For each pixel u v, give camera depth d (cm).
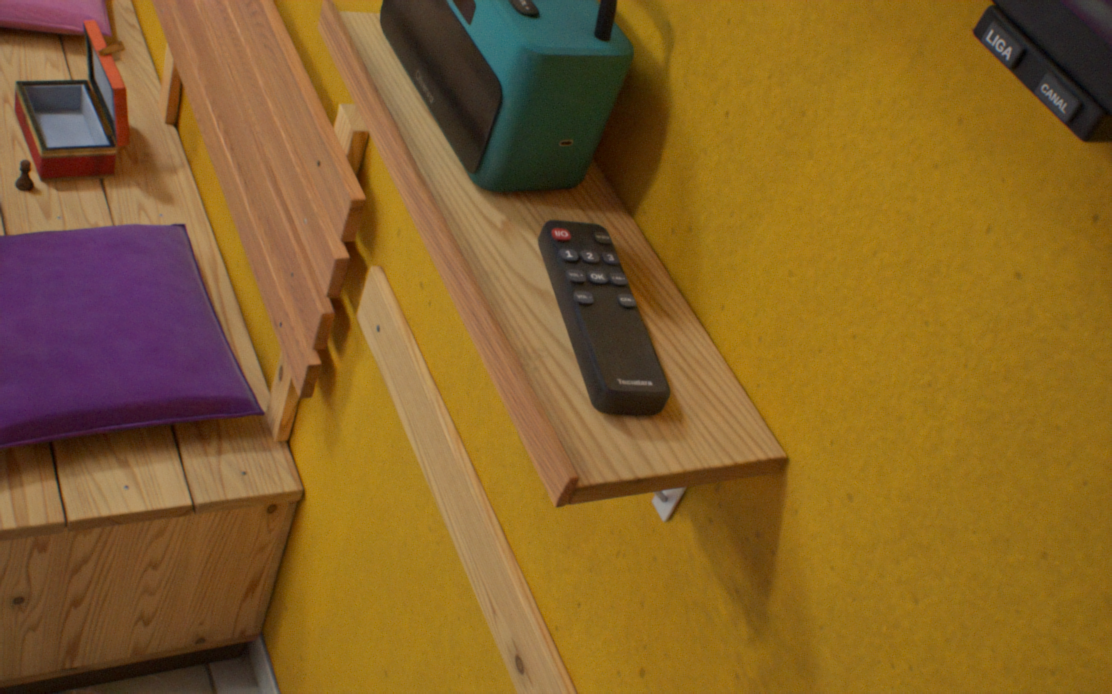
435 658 136.9
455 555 130.5
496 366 81.6
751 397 86.5
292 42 155.7
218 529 170.7
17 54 217.2
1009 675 68.9
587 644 108.3
